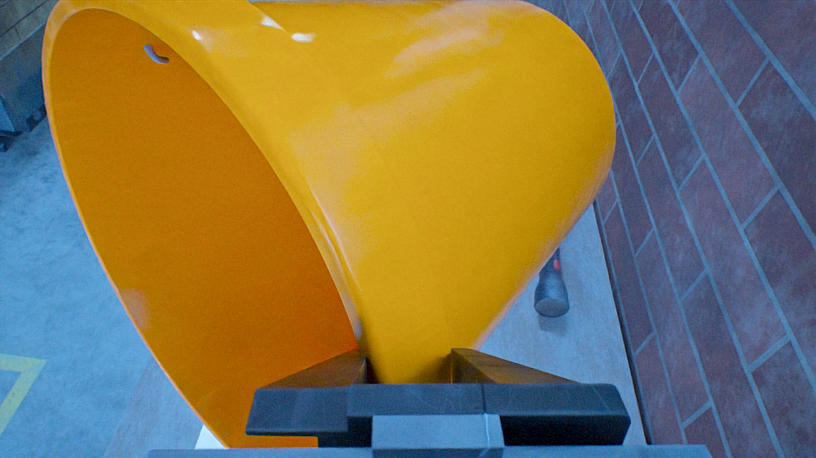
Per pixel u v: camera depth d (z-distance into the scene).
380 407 0.098
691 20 0.709
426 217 0.196
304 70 0.172
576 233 0.872
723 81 0.615
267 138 0.154
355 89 0.196
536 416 0.097
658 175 0.734
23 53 1.611
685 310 0.621
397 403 0.098
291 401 0.104
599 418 0.098
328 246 0.156
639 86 0.838
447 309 0.206
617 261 0.822
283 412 0.102
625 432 0.100
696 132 0.655
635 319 0.737
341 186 0.161
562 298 0.719
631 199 0.806
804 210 0.465
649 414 0.665
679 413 0.603
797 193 0.476
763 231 0.512
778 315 0.477
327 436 0.100
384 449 0.091
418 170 0.199
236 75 0.159
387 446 0.091
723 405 0.531
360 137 0.171
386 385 0.102
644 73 0.827
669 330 0.648
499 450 0.092
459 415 0.096
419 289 0.176
